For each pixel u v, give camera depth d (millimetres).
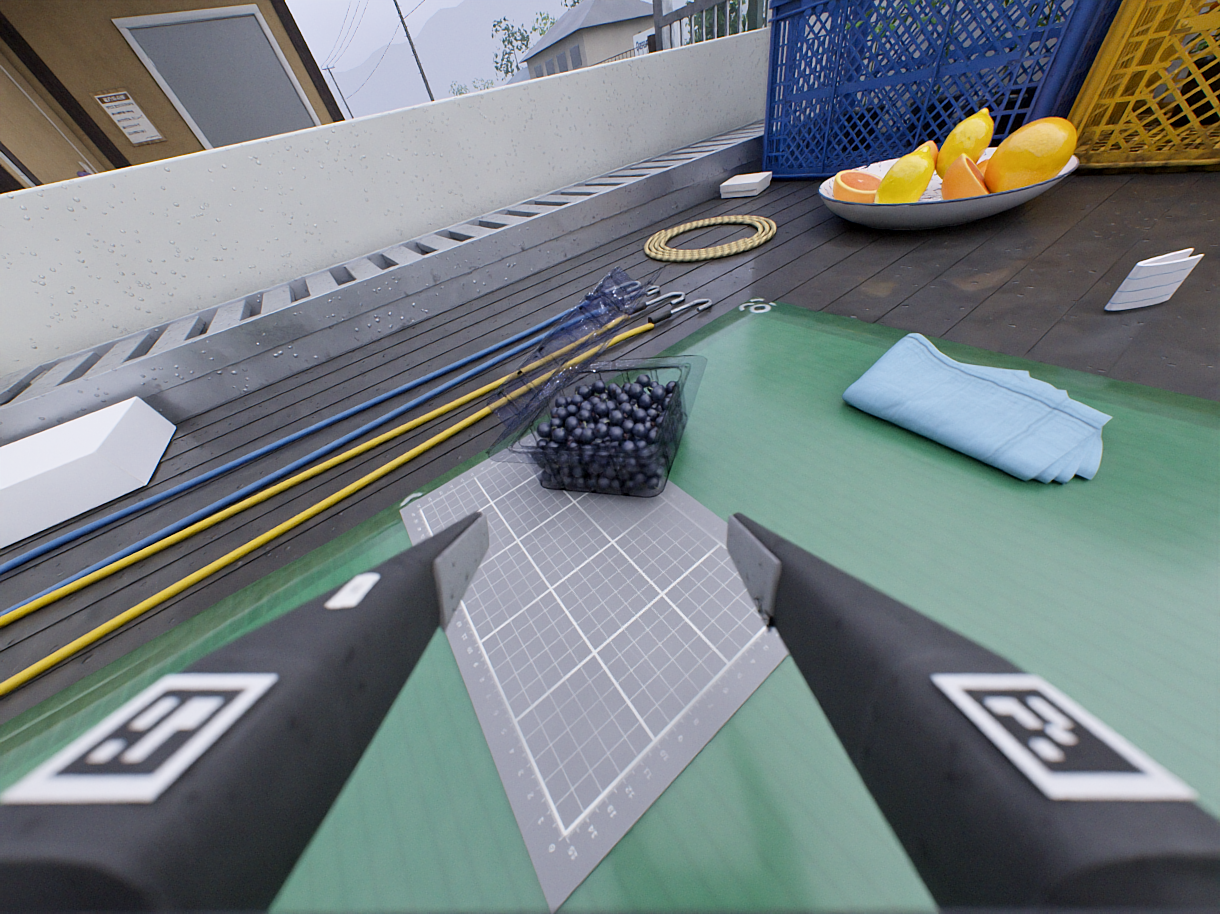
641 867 148
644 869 148
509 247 717
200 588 304
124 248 635
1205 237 394
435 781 181
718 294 524
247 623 270
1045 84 566
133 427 471
